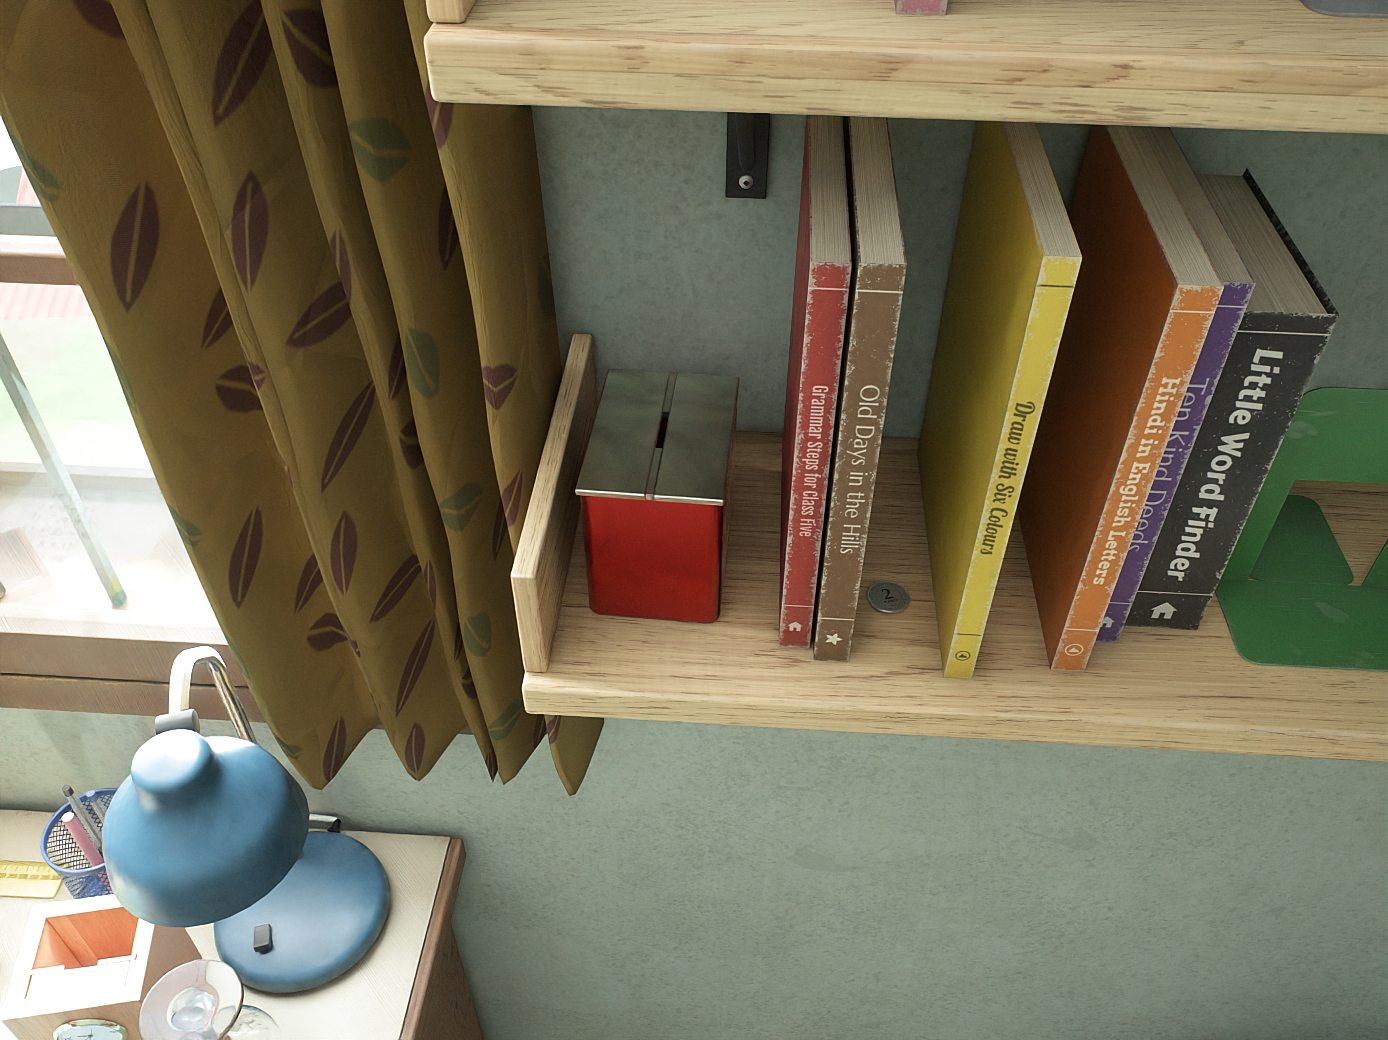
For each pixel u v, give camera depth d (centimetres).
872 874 108.9
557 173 62.7
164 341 59.2
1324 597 62.6
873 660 59.2
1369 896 105.9
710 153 61.3
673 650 59.6
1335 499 68.7
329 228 51.8
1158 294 45.7
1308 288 49.7
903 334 68.2
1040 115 36.4
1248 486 54.1
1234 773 94.7
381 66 49.3
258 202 53.6
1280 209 61.3
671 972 125.1
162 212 57.3
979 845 104.4
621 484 55.5
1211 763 94.0
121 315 55.6
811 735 95.0
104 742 102.4
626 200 63.5
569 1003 131.9
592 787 102.2
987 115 36.5
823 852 106.9
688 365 70.7
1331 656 59.5
